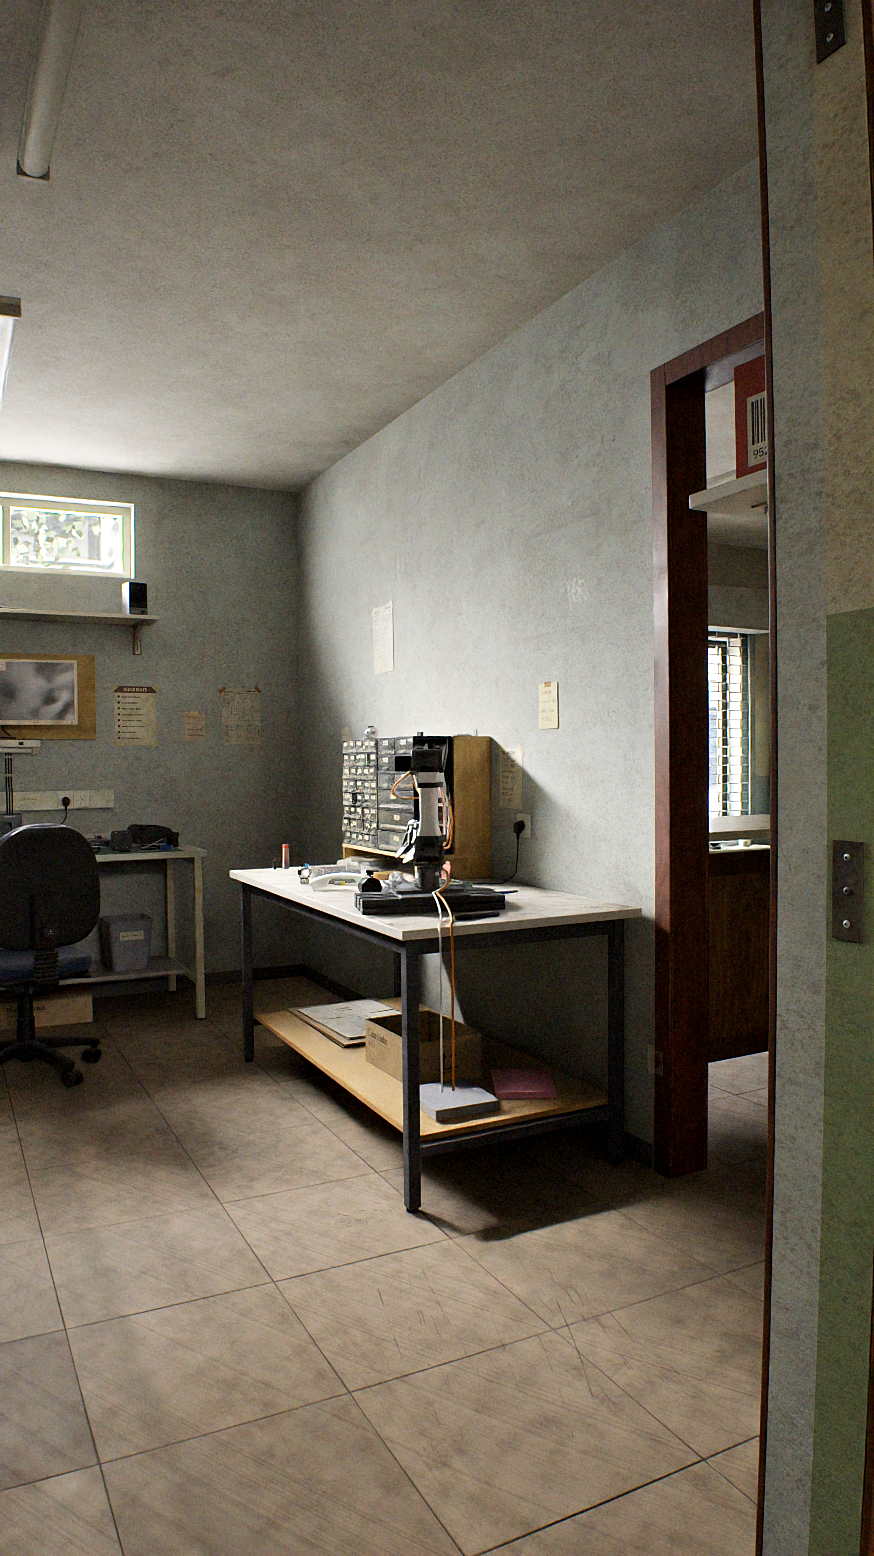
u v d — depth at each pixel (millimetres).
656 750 2751
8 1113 3290
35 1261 2287
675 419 2693
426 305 3173
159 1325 2023
